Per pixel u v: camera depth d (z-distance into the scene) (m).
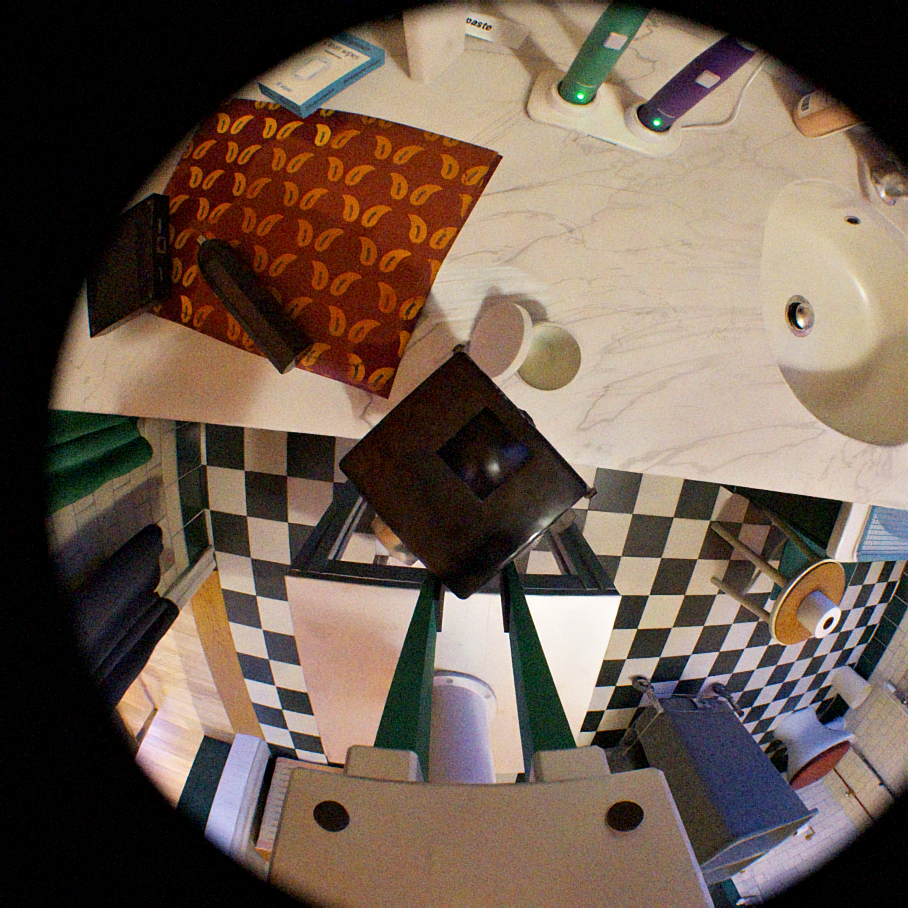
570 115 0.260
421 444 0.148
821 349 0.555
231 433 1.084
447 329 0.318
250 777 1.237
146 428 0.757
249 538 1.190
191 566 1.022
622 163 0.292
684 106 0.213
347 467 0.146
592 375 0.348
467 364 0.149
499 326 0.294
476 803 0.056
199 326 0.273
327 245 0.277
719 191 0.310
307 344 0.278
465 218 0.291
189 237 0.243
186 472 0.993
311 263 0.279
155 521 0.829
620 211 0.307
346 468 0.146
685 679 1.688
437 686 0.481
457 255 0.301
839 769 1.832
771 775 1.148
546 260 0.313
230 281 0.240
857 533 0.848
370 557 1.278
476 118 0.262
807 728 1.909
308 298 0.288
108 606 0.466
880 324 0.529
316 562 0.459
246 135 0.221
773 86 0.268
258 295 0.254
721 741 1.315
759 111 0.281
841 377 0.571
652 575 1.467
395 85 0.237
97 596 0.438
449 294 0.309
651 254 0.322
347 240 0.279
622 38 0.149
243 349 0.290
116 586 0.501
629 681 1.624
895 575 1.842
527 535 0.153
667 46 0.247
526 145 0.277
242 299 0.247
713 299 0.342
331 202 0.266
